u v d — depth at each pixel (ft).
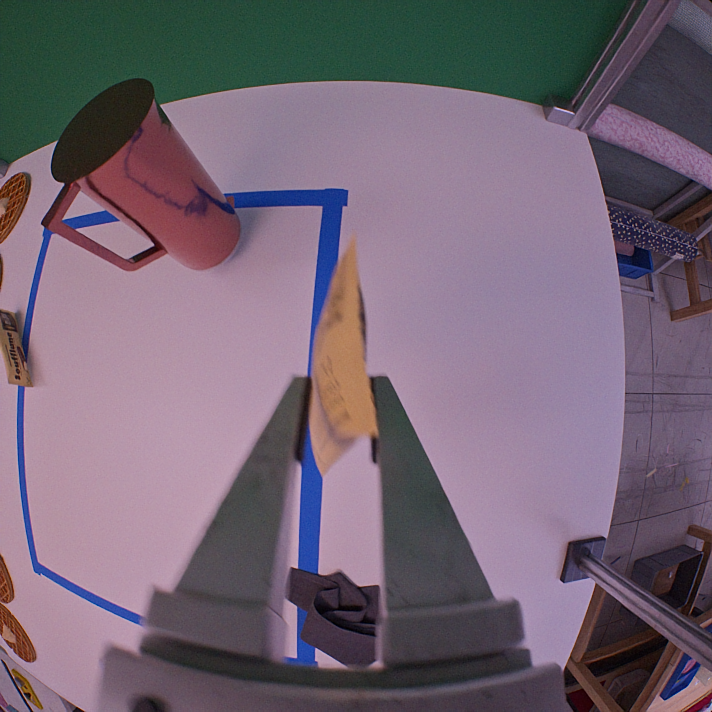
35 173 1.546
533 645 1.134
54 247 1.451
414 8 0.961
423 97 1.432
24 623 1.214
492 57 1.168
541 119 1.399
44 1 0.494
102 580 1.250
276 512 0.259
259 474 0.289
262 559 0.225
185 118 1.488
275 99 1.467
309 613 1.132
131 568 1.254
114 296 1.391
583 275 1.306
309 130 1.432
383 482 0.281
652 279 4.139
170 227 0.920
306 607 1.183
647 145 1.904
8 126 1.207
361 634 1.114
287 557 0.260
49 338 1.393
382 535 0.242
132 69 1.180
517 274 1.319
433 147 1.395
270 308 1.346
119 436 1.321
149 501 1.286
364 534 1.241
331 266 1.352
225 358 1.334
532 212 1.344
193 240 1.046
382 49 1.228
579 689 2.897
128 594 1.239
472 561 0.219
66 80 1.077
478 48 1.131
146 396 1.334
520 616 0.175
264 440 0.320
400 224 1.360
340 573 1.209
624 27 0.677
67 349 1.379
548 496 1.220
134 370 1.348
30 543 1.280
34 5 0.480
